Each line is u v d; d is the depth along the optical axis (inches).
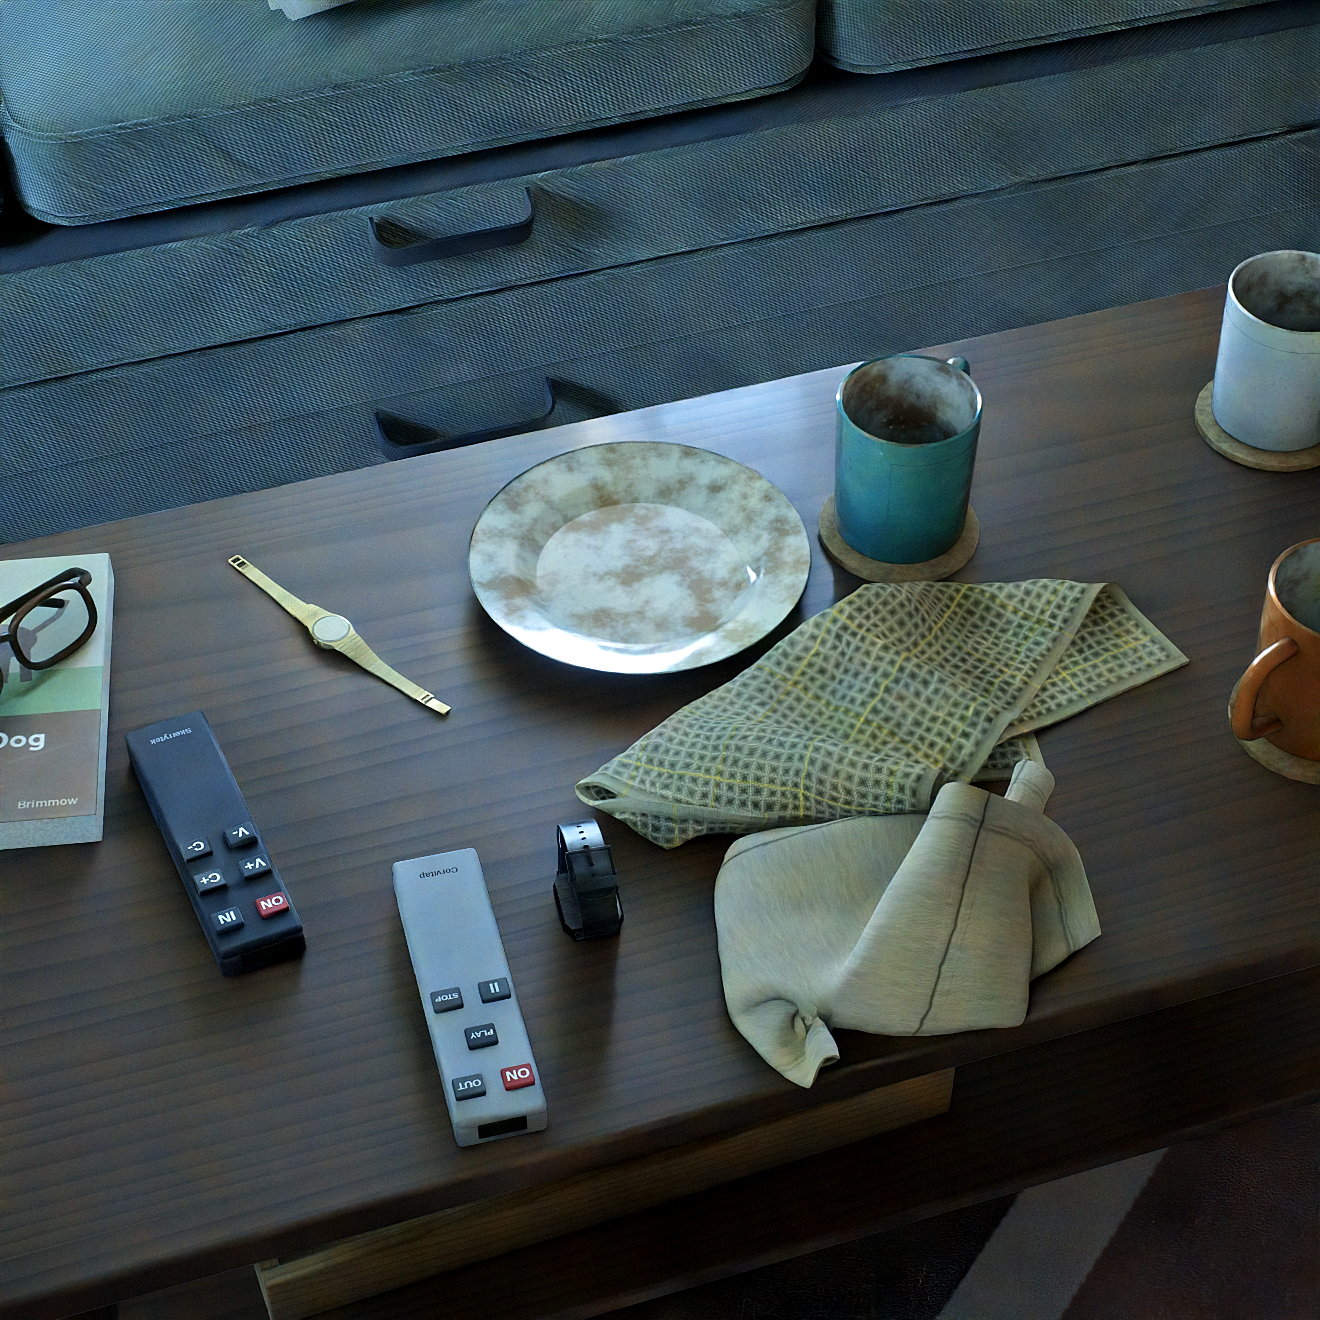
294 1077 50.87
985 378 66.03
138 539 61.74
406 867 53.55
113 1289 47.99
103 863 54.69
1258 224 88.29
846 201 81.81
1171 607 60.18
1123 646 59.13
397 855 54.86
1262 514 62.44
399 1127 50.05
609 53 75.88
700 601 60.01
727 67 77.54
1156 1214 67.97
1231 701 57.80
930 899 50.96
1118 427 64.69
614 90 76.77
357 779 56.37
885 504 59.42
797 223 81.75
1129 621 59.69
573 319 81.49
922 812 54.44
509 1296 58.94
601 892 51.86
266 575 60.88
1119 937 53.35
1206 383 65.90
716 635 58.66
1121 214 85.94
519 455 63.91
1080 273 87.18
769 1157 60.95
